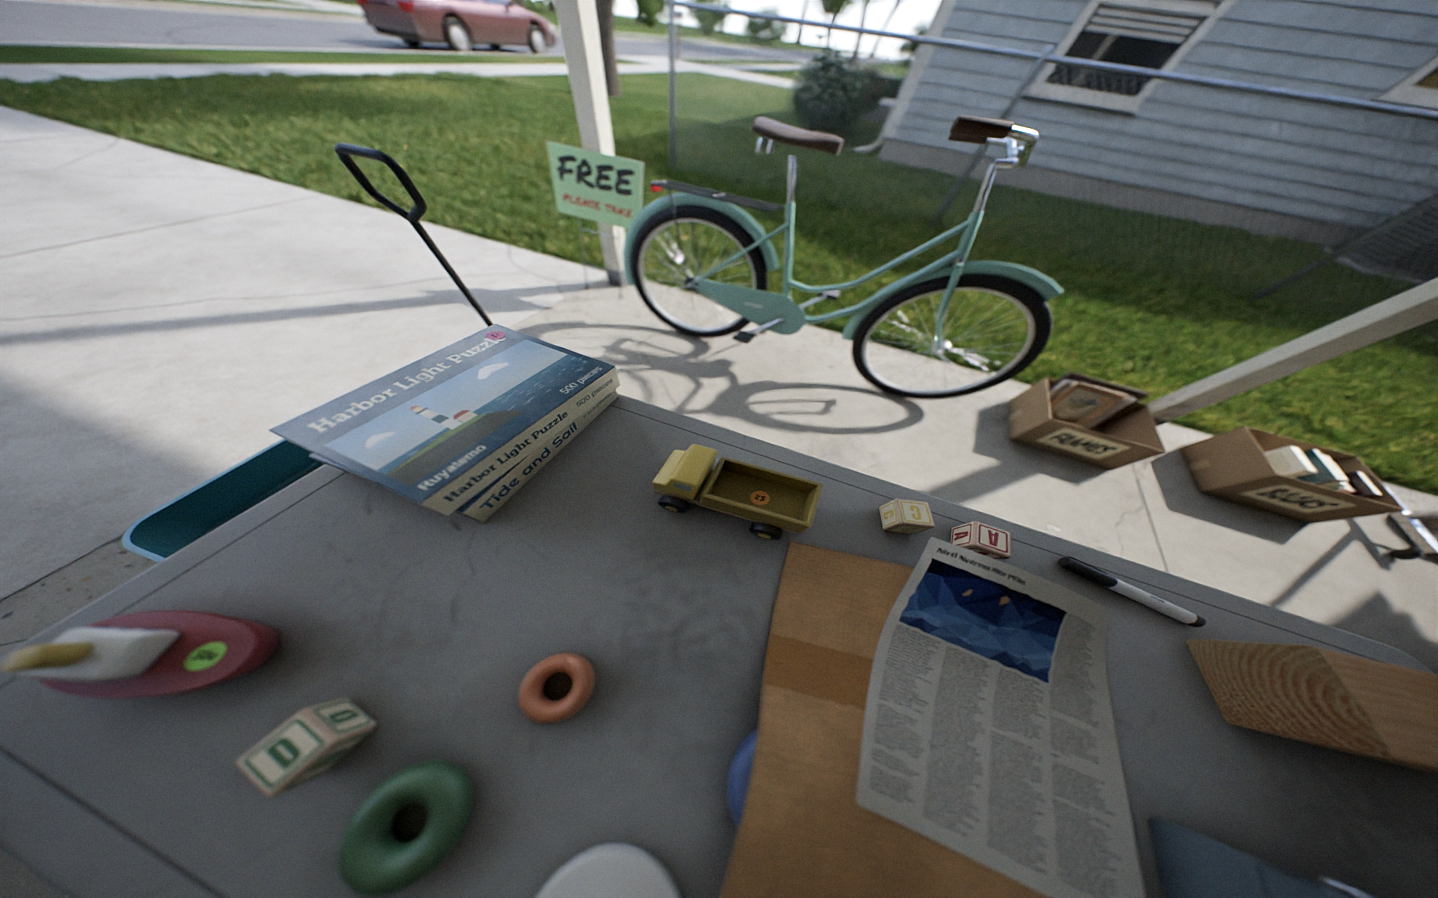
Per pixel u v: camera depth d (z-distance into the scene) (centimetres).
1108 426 160.4
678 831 24.4
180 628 26.3
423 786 23.1
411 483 30.2
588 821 24.3
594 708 28.2
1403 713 26.2
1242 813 28.0
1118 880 24.7
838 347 186.2
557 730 27.2
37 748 24.0
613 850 22.9
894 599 35.0
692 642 31.9
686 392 152.4
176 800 23.1
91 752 24.1
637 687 29.4
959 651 32.6
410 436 33.3
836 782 25.0
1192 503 140.0
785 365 171.7
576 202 163.1
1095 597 38.5
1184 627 37.3
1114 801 27.5
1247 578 120.4
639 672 30.1
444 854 21.8
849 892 22.3
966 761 28.1
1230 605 39.5
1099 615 35.6
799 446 138.9
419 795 22.9
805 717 27.6
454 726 26.7
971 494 132.0
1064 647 33.5
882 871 23.3
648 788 25.6
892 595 35.2
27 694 25.6
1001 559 40.3
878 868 23.3
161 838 22.1
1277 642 37.3
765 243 130.9
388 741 25.9
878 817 24.7
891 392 162.4
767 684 29.0
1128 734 30.7
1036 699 31.2
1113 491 140.0
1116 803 27.4
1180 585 40.4
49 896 58.6
